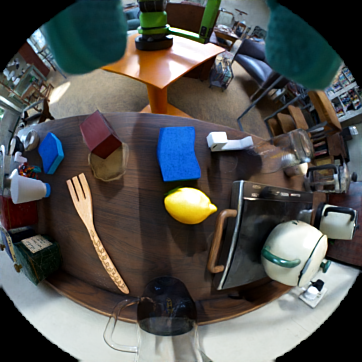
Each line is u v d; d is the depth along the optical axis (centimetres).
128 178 21.1
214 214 21.9
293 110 80.7
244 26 112.9
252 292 19.9
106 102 110.1
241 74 133.6
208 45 30.9
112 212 20.3
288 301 11.7
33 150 18.6
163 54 27.9
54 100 102.5
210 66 91.7
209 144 19.2
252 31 157.0
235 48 146.3
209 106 120.0
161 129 19.5
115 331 8.2
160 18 13.9
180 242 21.0
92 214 19.5
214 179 22.4
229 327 11.2
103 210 20.2
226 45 126.3
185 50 29.1
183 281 20.3
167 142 19.4
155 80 26.5
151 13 11.4
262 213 18.1
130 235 20.3
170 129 19.6
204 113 118.5
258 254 17.5
